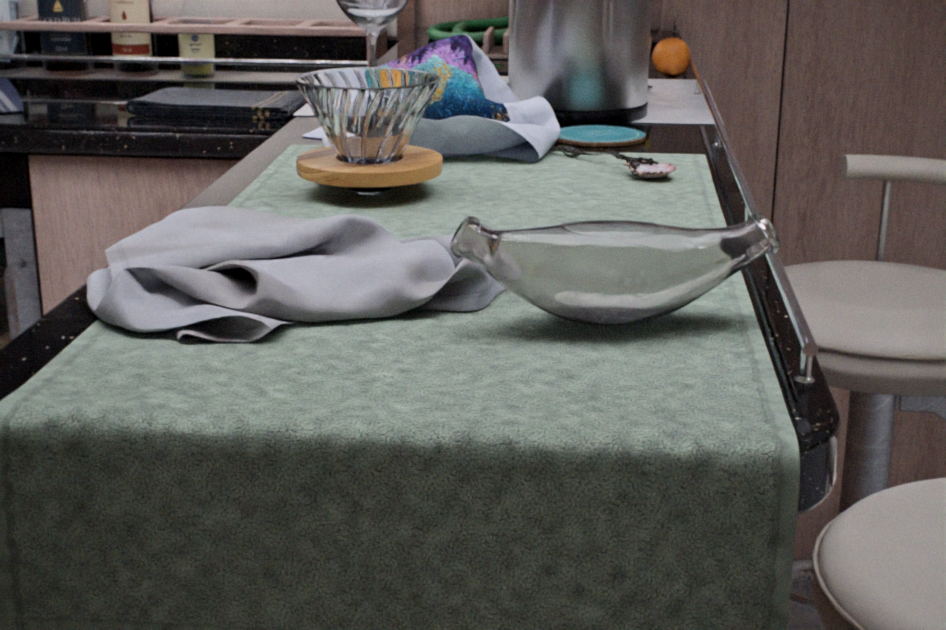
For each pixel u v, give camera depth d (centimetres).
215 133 187.2
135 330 78.6
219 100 199.7
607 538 65.4
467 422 66.4
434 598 67.2
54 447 67.0
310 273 86.2
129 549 68.0
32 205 195.9
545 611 66.8
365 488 65.9
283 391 70.8
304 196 112.5
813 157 234.8
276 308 80.3
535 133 125.9
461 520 65.8
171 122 191.3
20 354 77.1
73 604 69.2
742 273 93.0
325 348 77.1
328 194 113.2
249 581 67.9
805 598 195.5
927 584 104.7
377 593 67.4
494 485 65.2
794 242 239.6
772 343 79.3
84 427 67.0
